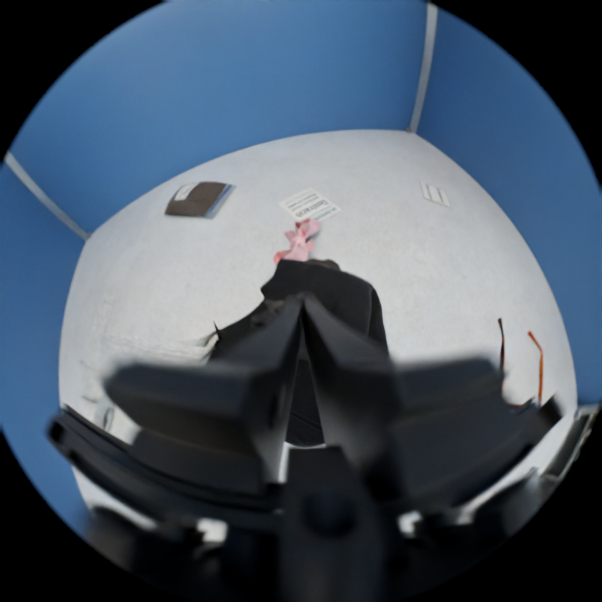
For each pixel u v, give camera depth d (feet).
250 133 1.295
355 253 0.832
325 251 0.851
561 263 0.447
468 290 0.701
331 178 1.075
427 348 0.636
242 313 0.774
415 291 0.733
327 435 0.182
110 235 1.223
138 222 1.186
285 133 1.383
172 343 0.726
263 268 0.848
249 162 1.273
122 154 0.921
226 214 1.029
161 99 0.699
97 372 0.688
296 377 0.630
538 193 0.482
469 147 0.916
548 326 0.510
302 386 0.623
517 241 0.776
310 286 0.578
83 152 0.639
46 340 0.675
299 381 0.630
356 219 0.914
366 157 1.176
